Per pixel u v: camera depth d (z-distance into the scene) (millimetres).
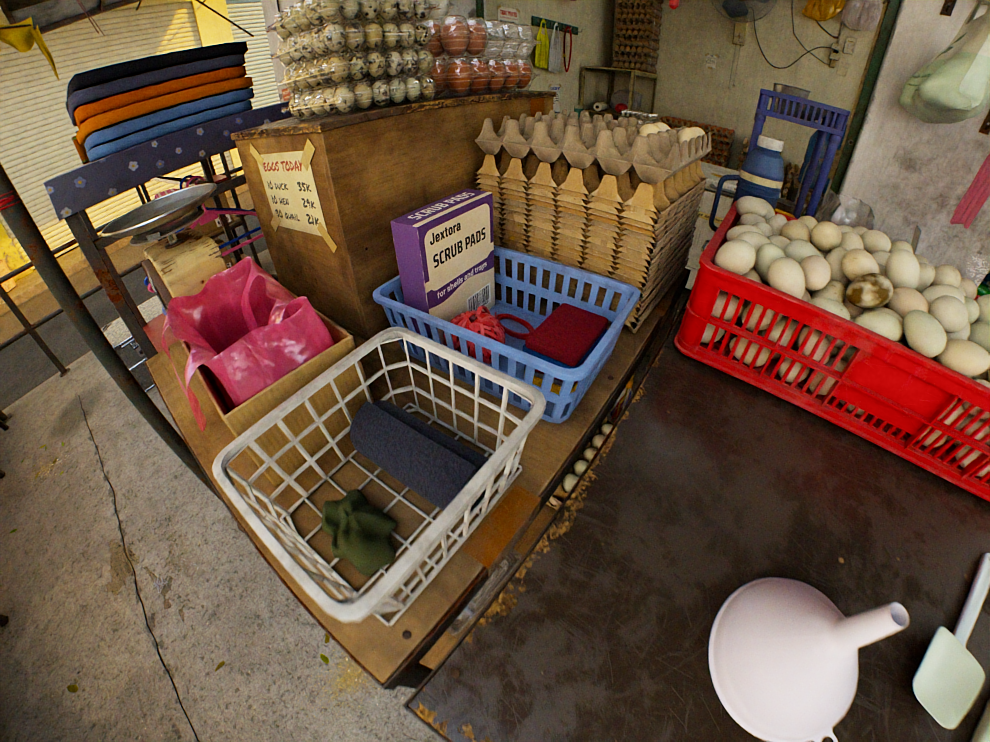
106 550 1064
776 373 481
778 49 1933
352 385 415
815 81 1908
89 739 594
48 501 1182
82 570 983
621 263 500
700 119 2631
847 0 1454
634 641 265
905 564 266
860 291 350
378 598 206
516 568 323
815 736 178
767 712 188
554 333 456
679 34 2286
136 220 422
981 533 266
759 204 567
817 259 384
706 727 204
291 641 936
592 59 2505
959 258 787
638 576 308
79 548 1047
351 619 196
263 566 1114
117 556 1055
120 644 822
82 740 586
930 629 213
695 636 261
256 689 810
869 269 356
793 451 394
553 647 267
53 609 848
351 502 333
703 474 384
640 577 307
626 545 332
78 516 1153
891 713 175
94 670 740
